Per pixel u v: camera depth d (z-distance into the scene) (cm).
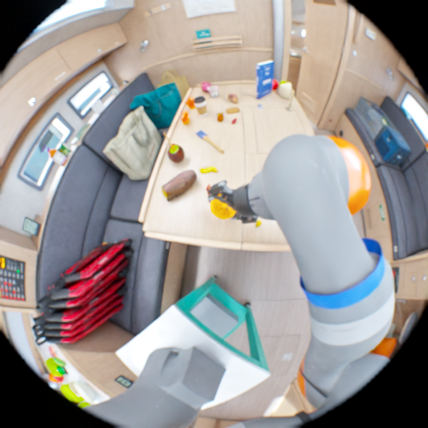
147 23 52.3
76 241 63.0
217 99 74.4
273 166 14.8
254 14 42.7
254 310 86.0
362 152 84.4
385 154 55.8
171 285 84.9
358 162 10.4
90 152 72.2
